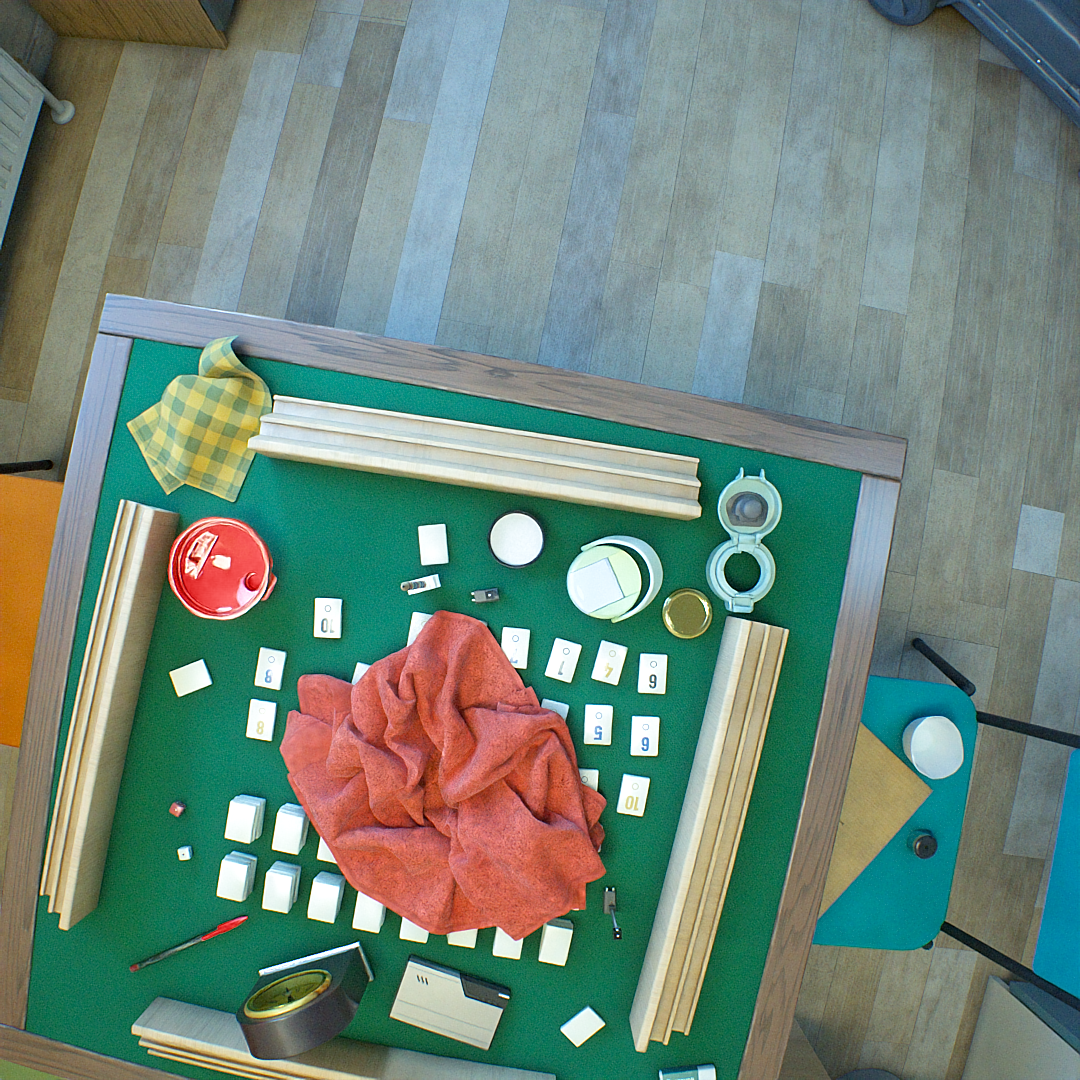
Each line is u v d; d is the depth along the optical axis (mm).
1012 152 1719
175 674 934
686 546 945
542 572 944
